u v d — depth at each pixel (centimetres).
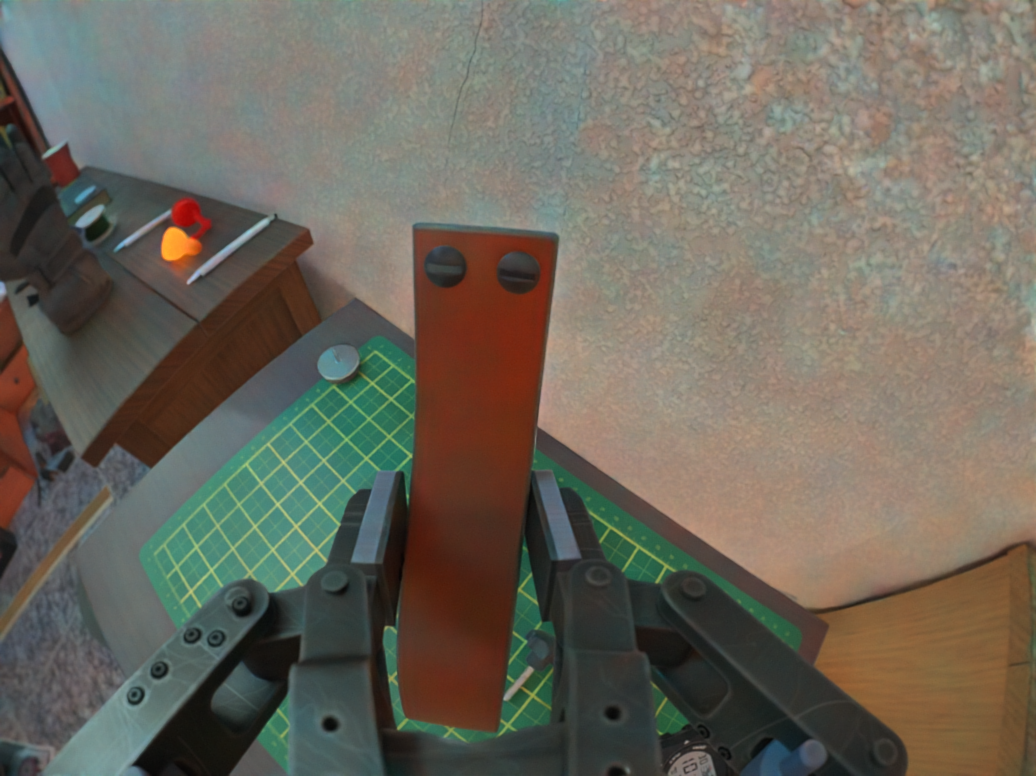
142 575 23.5
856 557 43.9
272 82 30.7
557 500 10.0
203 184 50.9
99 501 90.8
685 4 12.8
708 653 6.1
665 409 34.8
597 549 9.0
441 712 10.4
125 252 41.8
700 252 22.5
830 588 53.4
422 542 10.4
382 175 35.2
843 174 14.9
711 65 14.5
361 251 45.9
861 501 30.1
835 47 10.9
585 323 31.8
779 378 26.1
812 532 37.3
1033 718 12.1
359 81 27.7
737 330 25.2
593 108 19.0
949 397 18.8
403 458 31.0
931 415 20.5
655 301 27.0
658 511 29.8
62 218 27.4
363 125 31.3
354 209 40.6
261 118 35.2
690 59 14.8
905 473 25.1
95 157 65.7
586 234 25.6
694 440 36.0
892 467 25.5
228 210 46.2
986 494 25.1
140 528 25.6
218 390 45.9
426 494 10.6
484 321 9.3
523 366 9.8
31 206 22.7
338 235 45.5
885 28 8.9
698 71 15.1
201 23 26.5
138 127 46.6
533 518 10.3
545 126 25.2
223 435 31.2
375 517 8.9
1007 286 12.3
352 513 9.5
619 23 14.9
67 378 29.6
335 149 34.9
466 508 10.5
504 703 21.7
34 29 33.1
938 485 23.7
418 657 10.0
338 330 38.3
